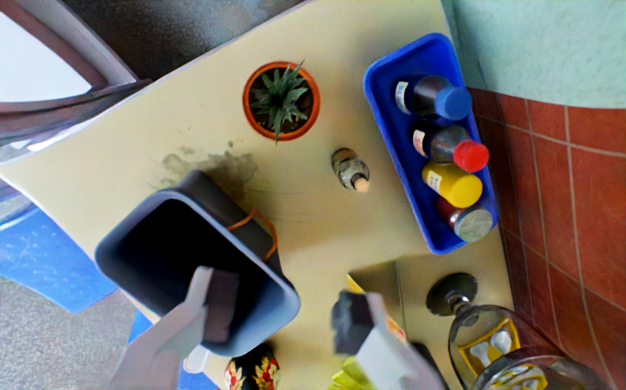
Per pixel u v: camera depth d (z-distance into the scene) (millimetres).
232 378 510
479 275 585
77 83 772
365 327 107
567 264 466
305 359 606
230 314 99
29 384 1430
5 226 683
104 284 776
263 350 551
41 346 1366
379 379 106
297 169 452
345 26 388
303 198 471
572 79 319
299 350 594
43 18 801
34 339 1347
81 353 1416
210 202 376
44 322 1322
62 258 731
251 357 526
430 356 596
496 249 566
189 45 997
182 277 394
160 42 980
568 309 523
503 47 388
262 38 380
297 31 382
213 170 435
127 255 343
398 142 452
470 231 442
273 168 446
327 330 583
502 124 470
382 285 559
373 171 470
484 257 569
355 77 413
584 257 425
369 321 109
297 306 370
